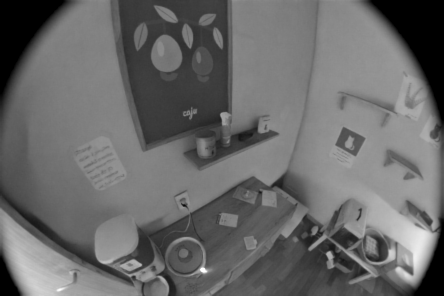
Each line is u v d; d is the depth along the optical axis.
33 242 0.195
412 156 0.474
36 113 0.189
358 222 0.817
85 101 0.282
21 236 0.161
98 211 0.473
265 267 1.226
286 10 0.455
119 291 0.591
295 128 1.244
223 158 0.582
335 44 0.635
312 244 1.270
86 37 0.185
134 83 0.343
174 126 0.513
